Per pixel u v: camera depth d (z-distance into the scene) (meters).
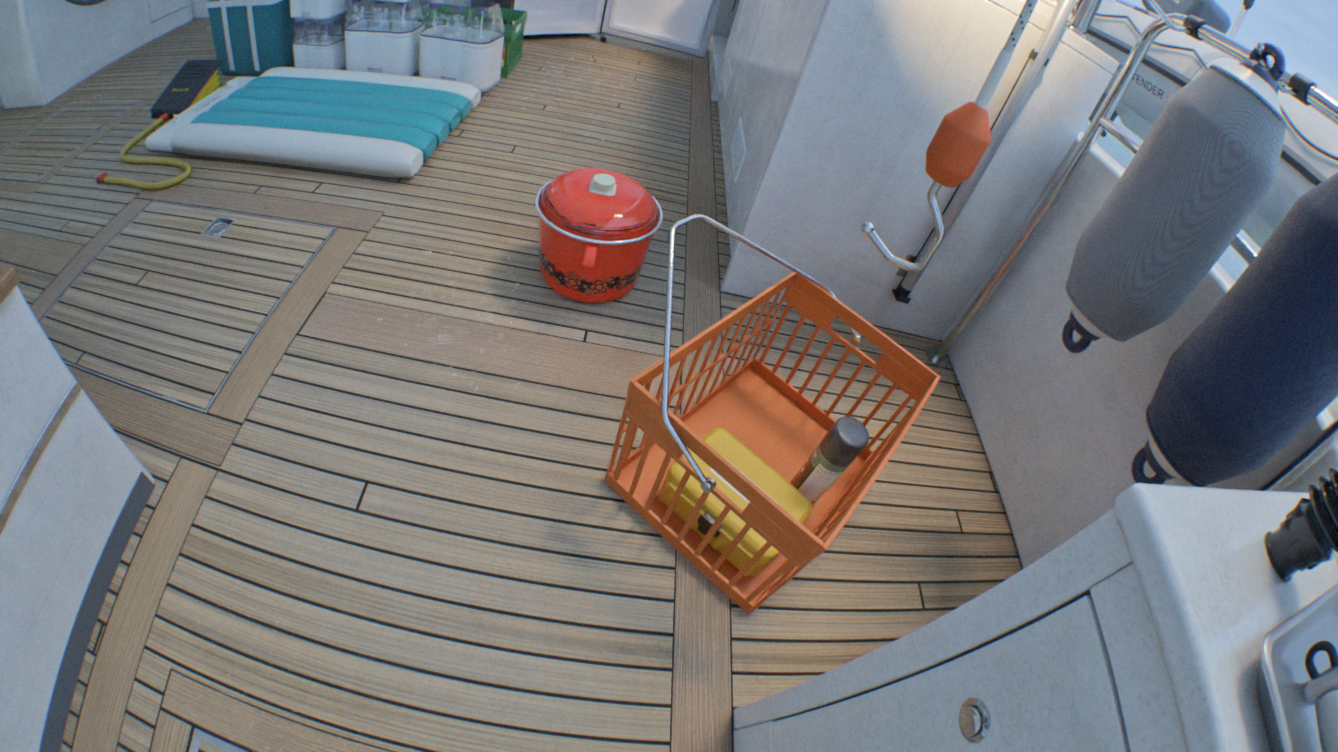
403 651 0.561
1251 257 0.472
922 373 0.815
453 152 1.369
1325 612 0.142
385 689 0.520
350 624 0.560
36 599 0.291
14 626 0.242
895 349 0.830
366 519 0.664
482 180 1.302
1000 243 1.085
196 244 0.901
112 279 0.763
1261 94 0.360
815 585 0.773
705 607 0.712
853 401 1.075
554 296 1.071
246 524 0.592
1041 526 0.848
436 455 0.766
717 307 1.172
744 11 1.649
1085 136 0.810
